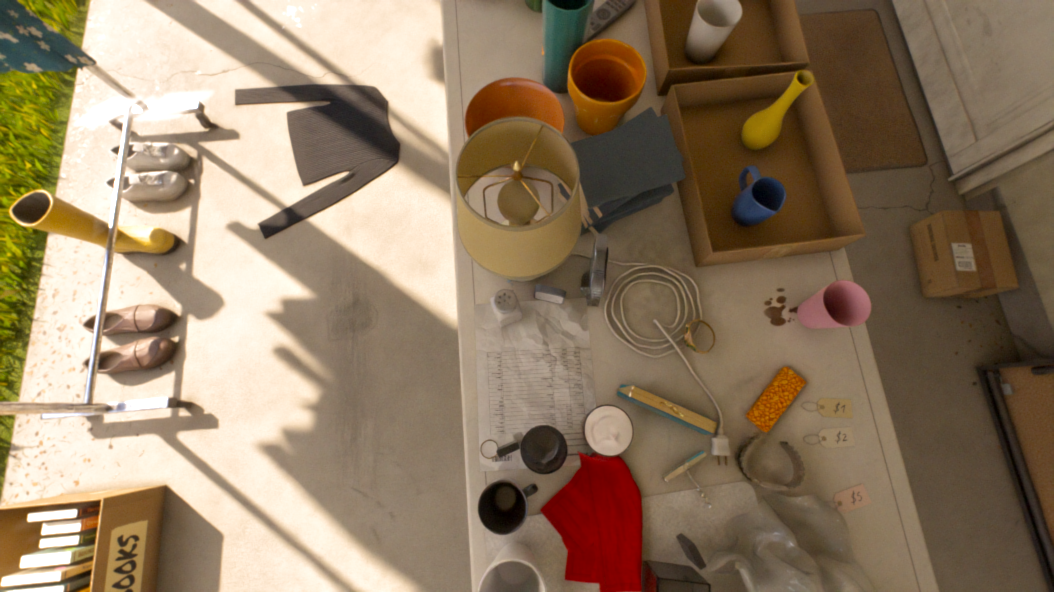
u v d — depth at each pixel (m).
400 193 1.677
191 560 1.381
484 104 0.858
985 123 1.546
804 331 0.800
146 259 1.617
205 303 1.577
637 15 0.966
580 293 0.817
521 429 0.759
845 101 1.751
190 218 1.655
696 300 0.814
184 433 1.472
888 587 0.702
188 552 1.387
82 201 1.671
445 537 1.395
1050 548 1.345
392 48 1.833
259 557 1.383
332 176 1.695
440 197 1.673
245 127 1.746
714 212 0.849
